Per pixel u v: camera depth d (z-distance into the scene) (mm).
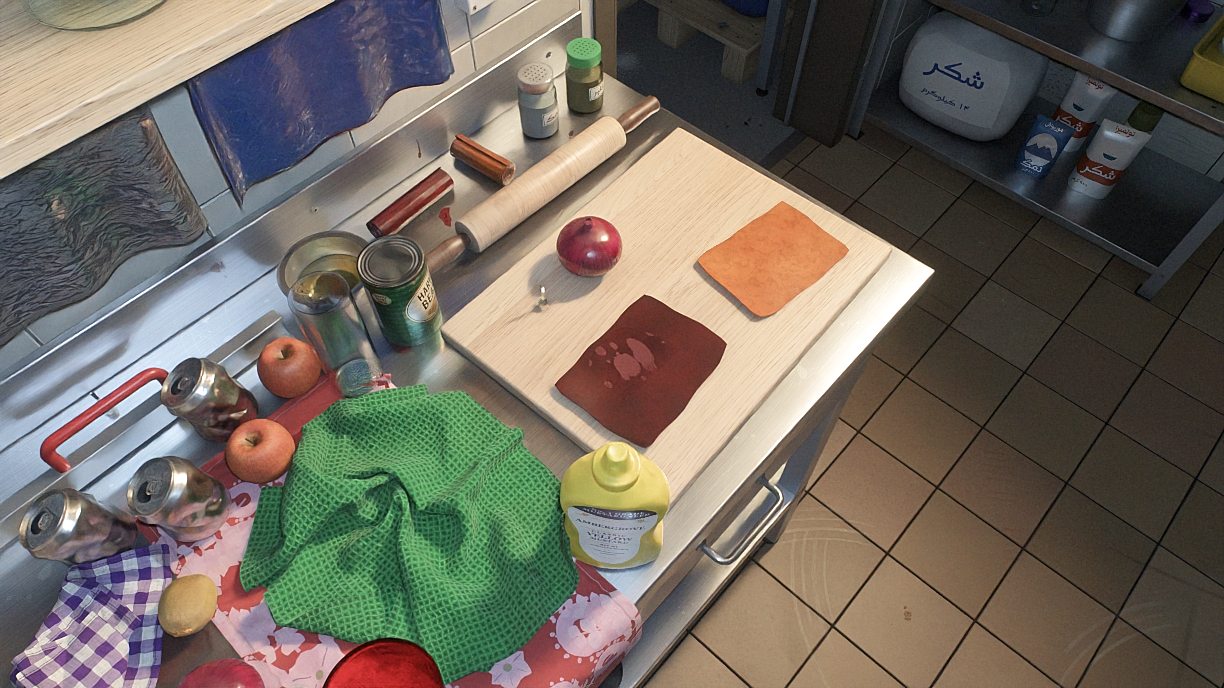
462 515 795
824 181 2313
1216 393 1928
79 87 528
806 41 2191
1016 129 2282
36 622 773
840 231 1013
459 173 1100
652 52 2631
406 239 890
